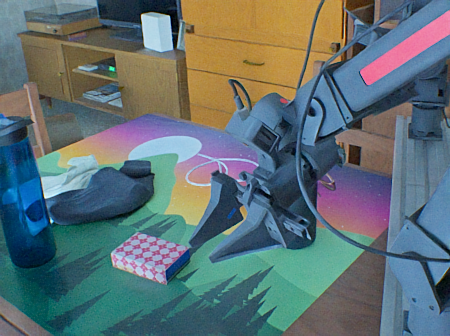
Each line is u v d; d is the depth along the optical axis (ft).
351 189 3.402
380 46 1.706
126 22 10.892
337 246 2.854
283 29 7.648
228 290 2.576
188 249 2.763
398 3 7.441
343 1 6.946
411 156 3.487
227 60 8.513
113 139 4.332
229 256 1.948
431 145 3.624
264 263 2.754
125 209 3.227
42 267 2.811
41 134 5.004
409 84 2.840
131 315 2.447
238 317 2.403
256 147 1.923
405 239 1.863
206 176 3.664
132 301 2.535
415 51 1.630
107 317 2.442
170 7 9.975
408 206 2.930
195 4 8.515
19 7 12.616
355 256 2.766
